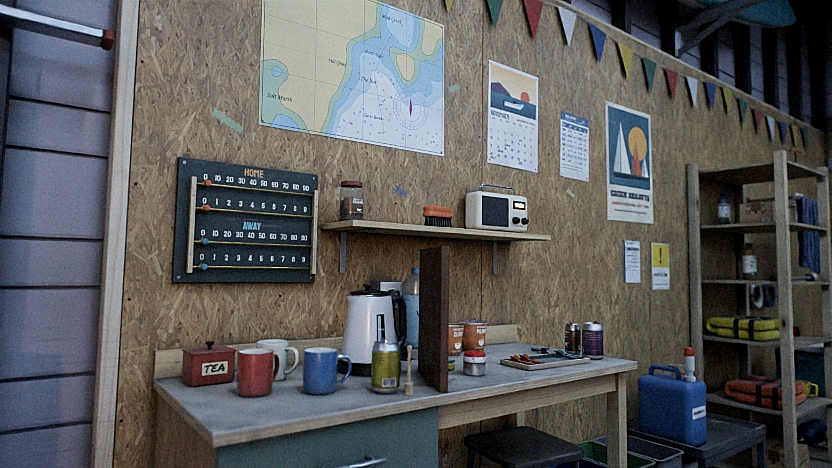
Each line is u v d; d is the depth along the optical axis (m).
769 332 2.797
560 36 2.385
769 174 3.014
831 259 3.012
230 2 1.480
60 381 1.281
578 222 2.396
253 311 1.475
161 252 1.340
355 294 1.461
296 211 1.551
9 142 1.245
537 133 2.252
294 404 1.083
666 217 2.874
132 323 1.293
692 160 3.088
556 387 1.494
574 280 2.357
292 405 1.075
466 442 1.734
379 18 1.783
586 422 2.358
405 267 1.799
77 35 1.195
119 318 1.276
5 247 1.230
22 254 1.249
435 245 1.883
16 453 1.223
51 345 1.274
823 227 2.969
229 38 1.473
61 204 1.300
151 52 1.349
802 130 4.243
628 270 2.618
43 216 1.277
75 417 1.296
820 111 4.641
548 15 2.340
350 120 1.694
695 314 2.944
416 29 1.878
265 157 1.519
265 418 0.979
